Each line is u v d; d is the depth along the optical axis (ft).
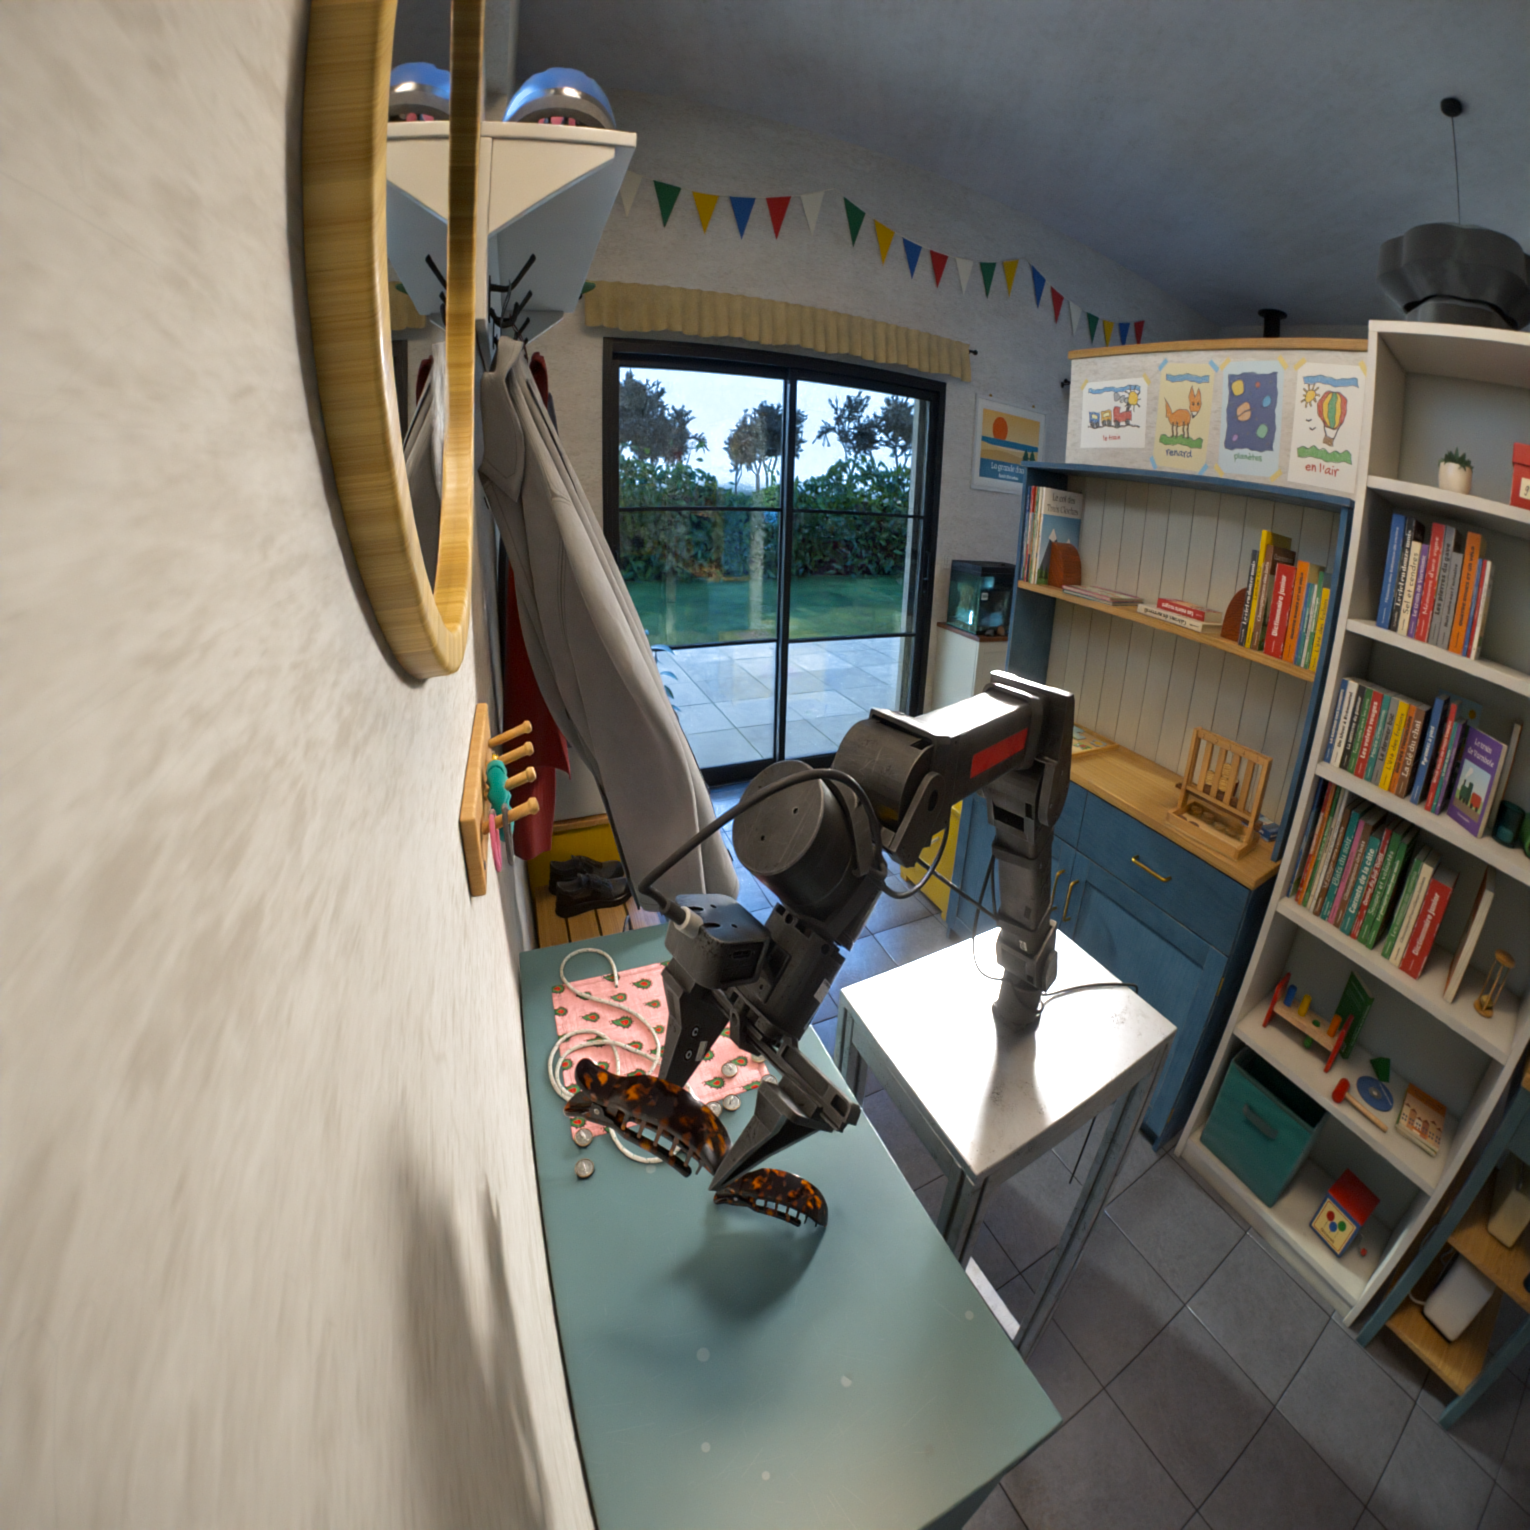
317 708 0.500
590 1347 1.448
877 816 1.324
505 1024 1.925
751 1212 1.898
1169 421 5.671
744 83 7.895
